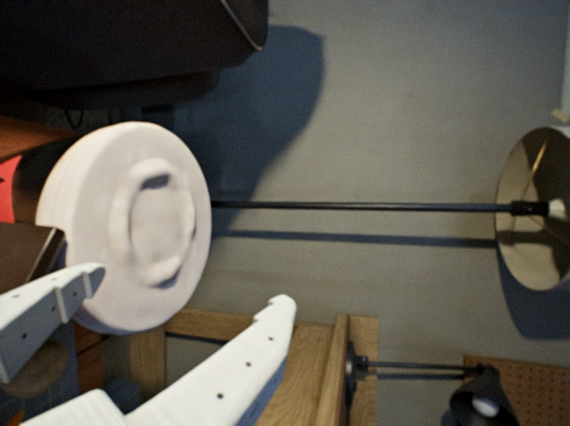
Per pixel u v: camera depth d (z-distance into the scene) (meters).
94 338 0.376
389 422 0.974
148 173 0.209
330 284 0.997
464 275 0.889
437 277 0.909
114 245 0.185
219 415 0.057
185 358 1.166
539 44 0.807
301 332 0.922
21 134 0.291
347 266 0.979
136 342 0.976
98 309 0.177
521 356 0.863
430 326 0.923
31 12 0.348
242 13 0.404
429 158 0.895
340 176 0.967
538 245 0.780
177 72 0.521
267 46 1.005
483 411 0.718
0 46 0.426
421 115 0.893
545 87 0.809
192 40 0.413
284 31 0.987
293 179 1.009
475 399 0.736
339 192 0.971
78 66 0.491
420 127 0.896
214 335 1.060
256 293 1.070
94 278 0.101
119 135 0.190
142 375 1.006
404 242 0.928
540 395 0.834
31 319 0.080
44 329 0.085
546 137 0.690
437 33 0.869
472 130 0.861
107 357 0.864
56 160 0.181
